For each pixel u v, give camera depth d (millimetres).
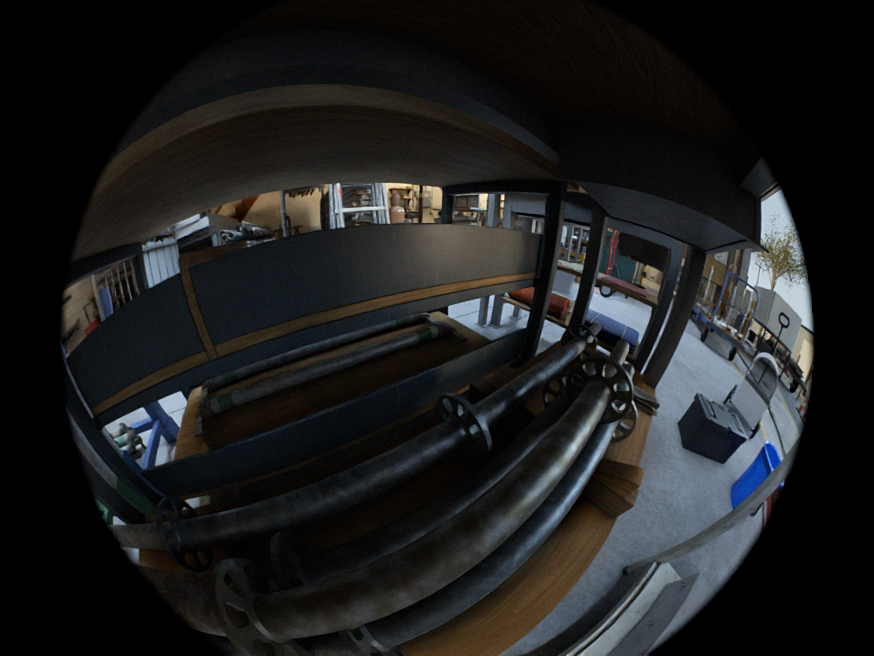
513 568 133
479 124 245
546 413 322
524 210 901
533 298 892
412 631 71
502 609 127
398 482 240
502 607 130
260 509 151
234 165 184
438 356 771
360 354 694
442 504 202
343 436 435
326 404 549
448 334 882
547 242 556
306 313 288
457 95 138
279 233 4038
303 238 239
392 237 317
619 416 255
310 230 5064
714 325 1083
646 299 571
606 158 187
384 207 1758
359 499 210
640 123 98
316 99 116
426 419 711
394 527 176
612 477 217
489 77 129
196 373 194
